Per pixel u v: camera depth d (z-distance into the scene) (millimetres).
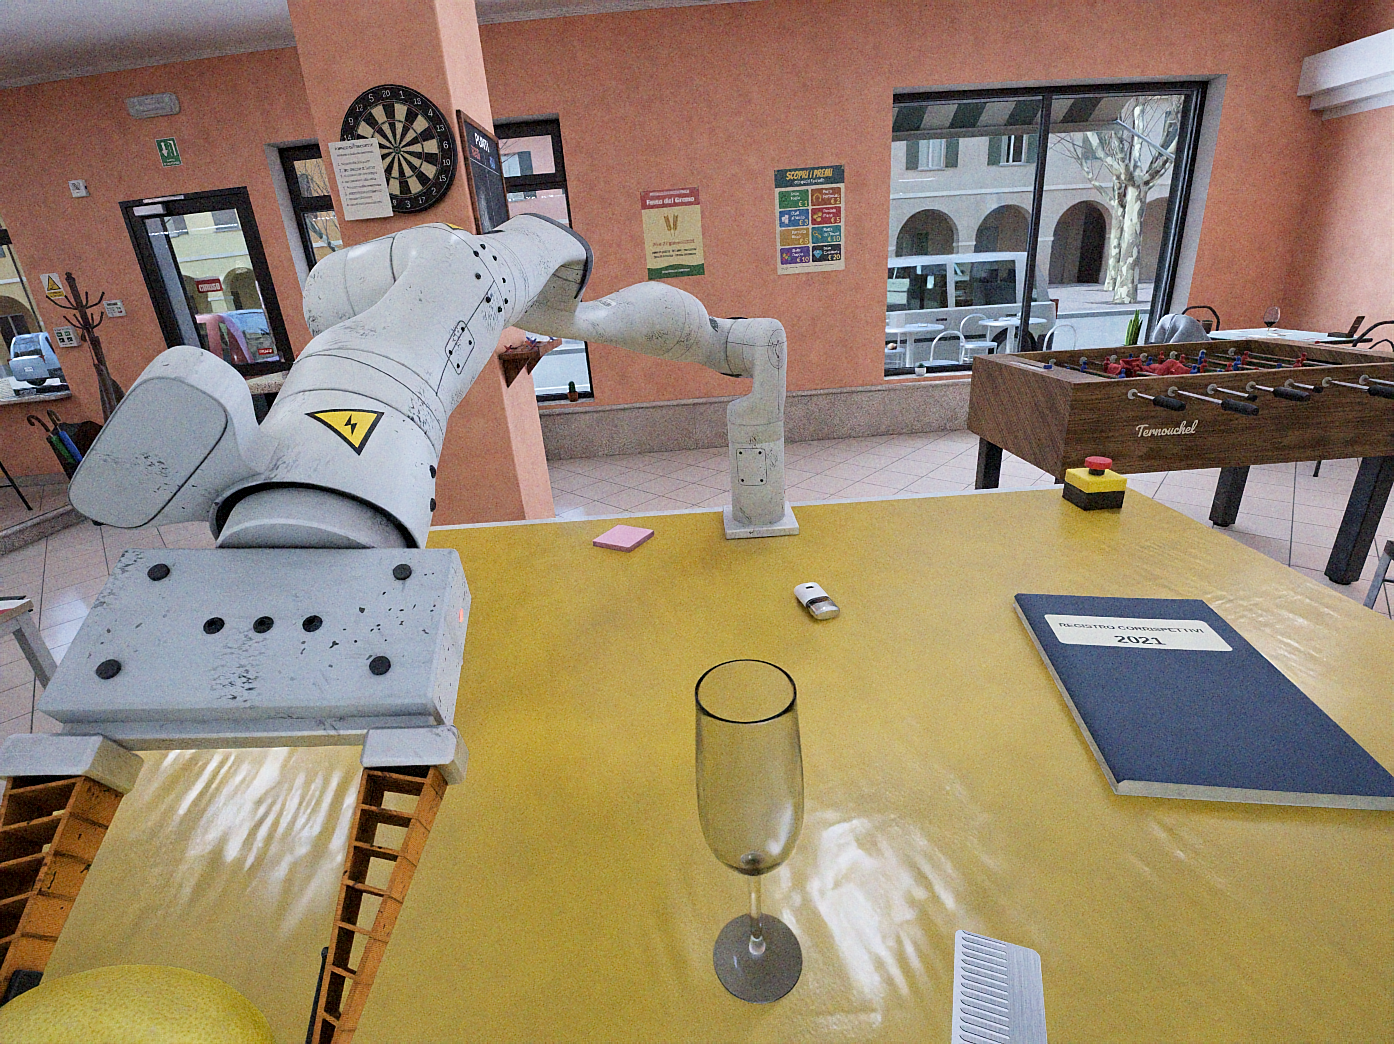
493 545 1066
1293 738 499
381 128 1708
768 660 692
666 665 697
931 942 387
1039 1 3870
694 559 954
